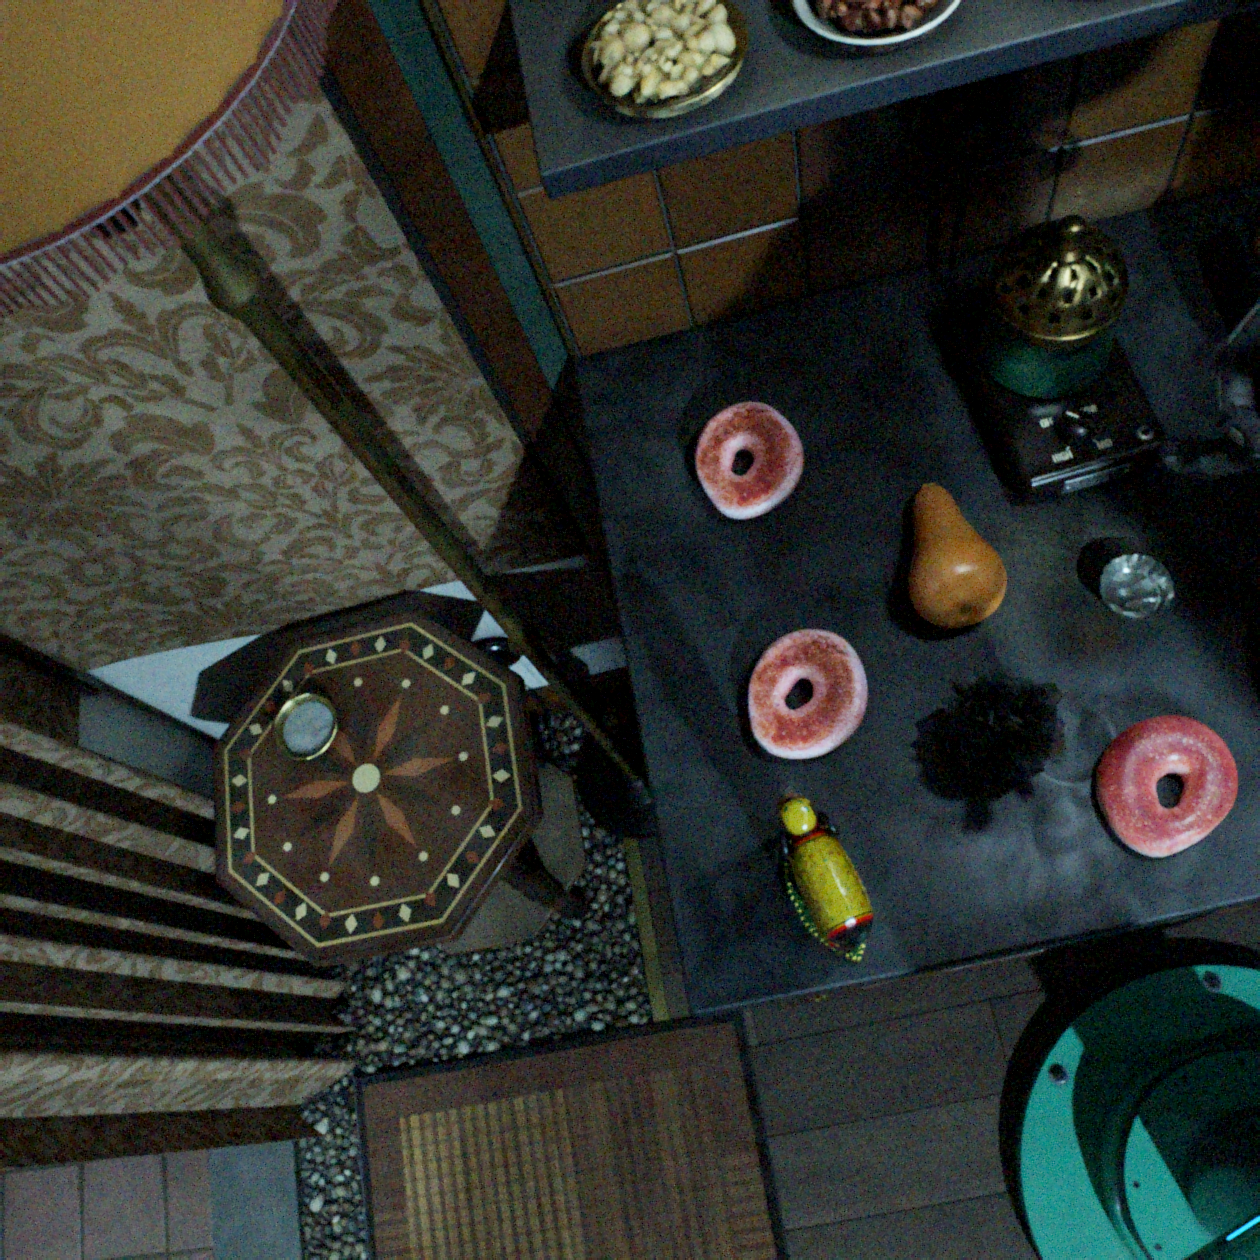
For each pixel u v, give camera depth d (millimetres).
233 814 1240
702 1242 1481
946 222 856
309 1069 1509
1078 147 800
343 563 1238
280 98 428
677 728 809
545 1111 1585
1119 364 798
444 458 1085
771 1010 1576
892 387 871
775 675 783
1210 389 814
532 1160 1565
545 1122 1580
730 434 856
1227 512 779
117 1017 1141
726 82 552
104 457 978
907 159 786
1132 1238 1296
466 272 836
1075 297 712
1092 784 734
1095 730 746
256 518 1119
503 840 1163
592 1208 1526
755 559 844
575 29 594
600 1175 1539
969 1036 1508
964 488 828
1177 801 718
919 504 801
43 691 1319
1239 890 691
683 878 770
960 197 794
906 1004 1540
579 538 1289
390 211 781
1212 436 801
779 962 737
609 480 895
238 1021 1340
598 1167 1543
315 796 1226
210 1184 1651
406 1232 1564
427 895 1159
